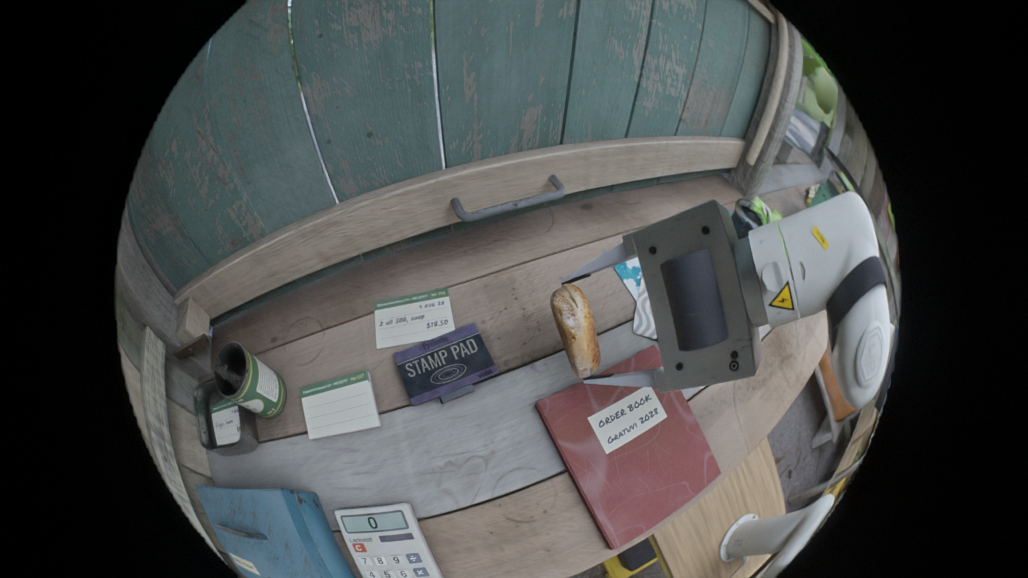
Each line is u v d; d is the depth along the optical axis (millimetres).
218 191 256
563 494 332
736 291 187
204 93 135
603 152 467
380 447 355
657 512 296
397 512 293
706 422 373
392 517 289
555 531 304
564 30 289
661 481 319
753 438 348
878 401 62
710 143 529
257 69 173
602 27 292
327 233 388
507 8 245
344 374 404
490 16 250
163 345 249
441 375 397
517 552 288
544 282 492
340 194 374
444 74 300
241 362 338
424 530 299
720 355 199
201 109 150
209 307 353
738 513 392
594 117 429
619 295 483
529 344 439
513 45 294
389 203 398
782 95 372
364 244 435
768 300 162
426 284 485
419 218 442
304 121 267
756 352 187
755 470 442
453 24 247
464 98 338
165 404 201
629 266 511
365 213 393
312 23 168
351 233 408
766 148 516
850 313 97
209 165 220
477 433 374
